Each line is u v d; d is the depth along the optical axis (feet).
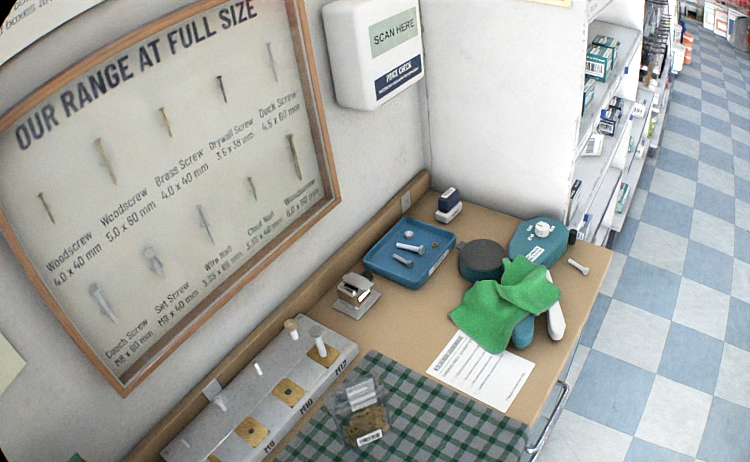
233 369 2.326
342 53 2.144
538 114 2.615
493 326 2.472
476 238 3.042
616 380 5.175
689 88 11.275
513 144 2.854
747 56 14.333
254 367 2.285
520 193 3.053
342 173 2.676
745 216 6.984
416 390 2.258
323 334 2.498
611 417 4.813
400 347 2.470
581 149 2.871
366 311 2.684
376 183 2.998
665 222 7.166
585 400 5.058
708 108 10.301
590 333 5.774
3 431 1.220
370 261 2.958
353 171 2.756
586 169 4.171
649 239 6.917
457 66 2.743
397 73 2.339
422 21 2.677
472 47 2.598
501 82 2.633
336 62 2.203
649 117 8.102
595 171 4.134
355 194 2.849
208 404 2.211
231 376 2.328
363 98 2.250
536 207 3.039
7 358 1.238
